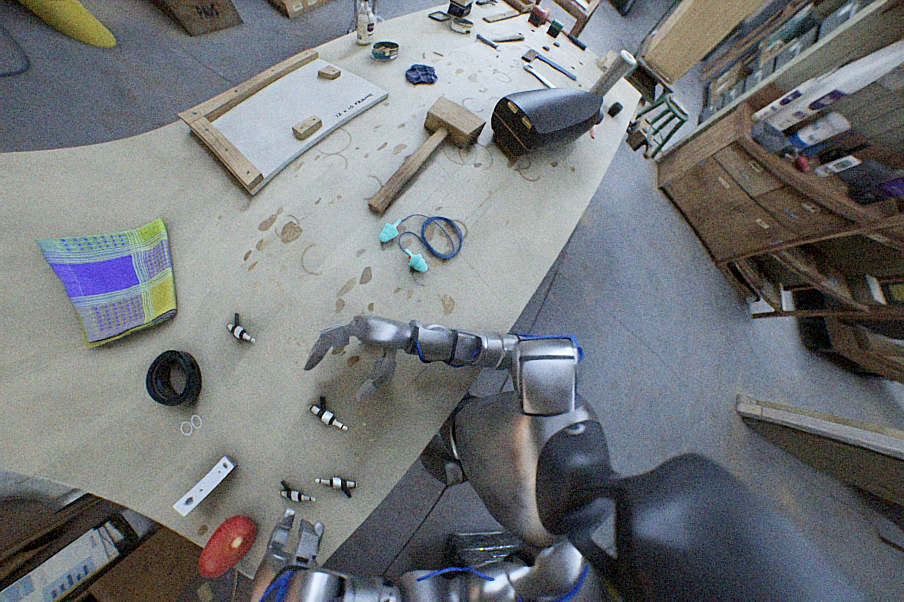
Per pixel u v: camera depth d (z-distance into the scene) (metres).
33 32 1.207
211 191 0.487
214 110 0.481
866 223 1.527
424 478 1.264
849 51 1.383
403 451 0.491
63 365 0.358
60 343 0.363
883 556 2.012
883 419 2.590
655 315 1.858
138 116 1.219
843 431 1.637
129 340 0.382
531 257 0.641
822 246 2.023
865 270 2.079
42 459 0.337
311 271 0.518
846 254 2.022
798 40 2.789
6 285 0.369
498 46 0.846
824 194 1.470
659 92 3.209
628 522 0.126
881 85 1.436
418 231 0.587
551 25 0.971
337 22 1.795
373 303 0.535
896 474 1.685
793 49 2.750
